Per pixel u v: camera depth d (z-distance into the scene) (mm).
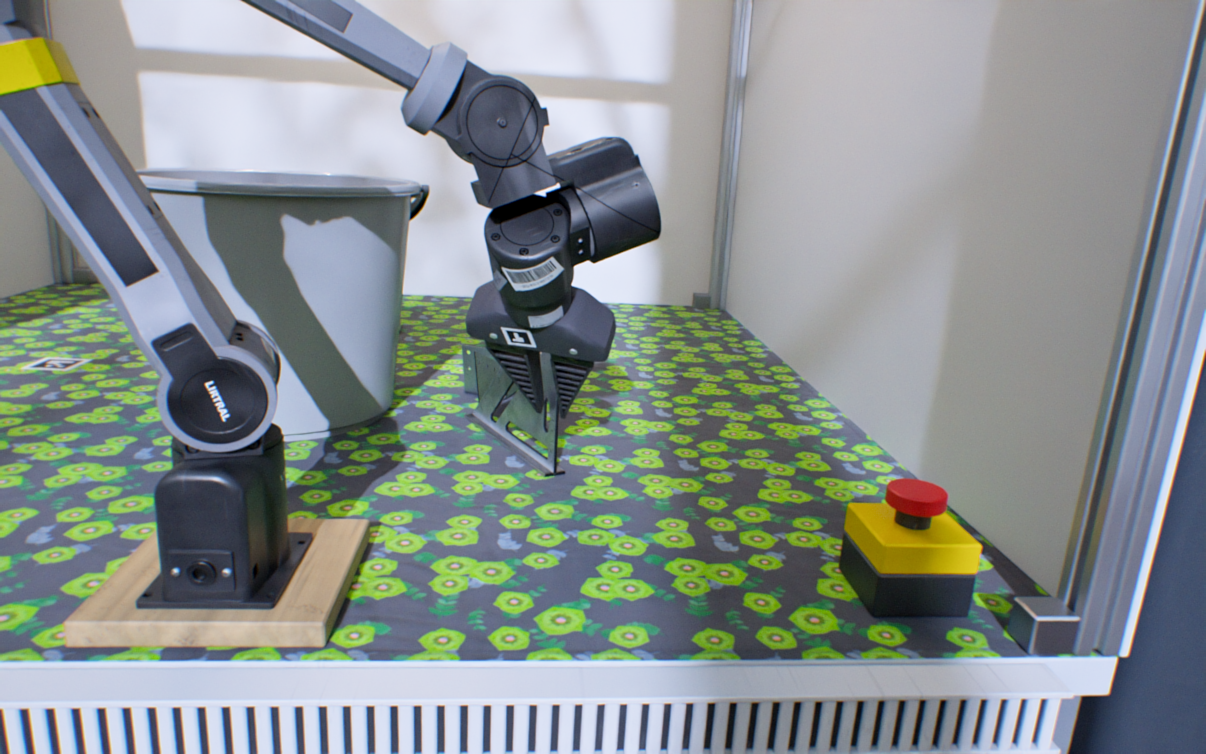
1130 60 533
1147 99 517
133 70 1453
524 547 626
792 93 1243
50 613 506
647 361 1200
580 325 603
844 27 1038
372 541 621
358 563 579
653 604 557
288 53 1468
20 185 1399
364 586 558
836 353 1034
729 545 648
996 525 669
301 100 1491
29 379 952
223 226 725
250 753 457
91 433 799
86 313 1291
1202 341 472
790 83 1254
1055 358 600
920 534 559
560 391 706
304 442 810
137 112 1472
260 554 509
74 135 431
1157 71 510
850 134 1008
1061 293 596
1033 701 492
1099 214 558
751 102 1479
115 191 444
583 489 738
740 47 1512
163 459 748
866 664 510
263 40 1459
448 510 680
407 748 462
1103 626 525
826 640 526
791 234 1229
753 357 1262
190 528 478
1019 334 646
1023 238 644
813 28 1155
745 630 533
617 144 533
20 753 441
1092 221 565
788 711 478
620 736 476
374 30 467
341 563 552
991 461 680
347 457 779
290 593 512
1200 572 1271
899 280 862
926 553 545
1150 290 469
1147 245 473
